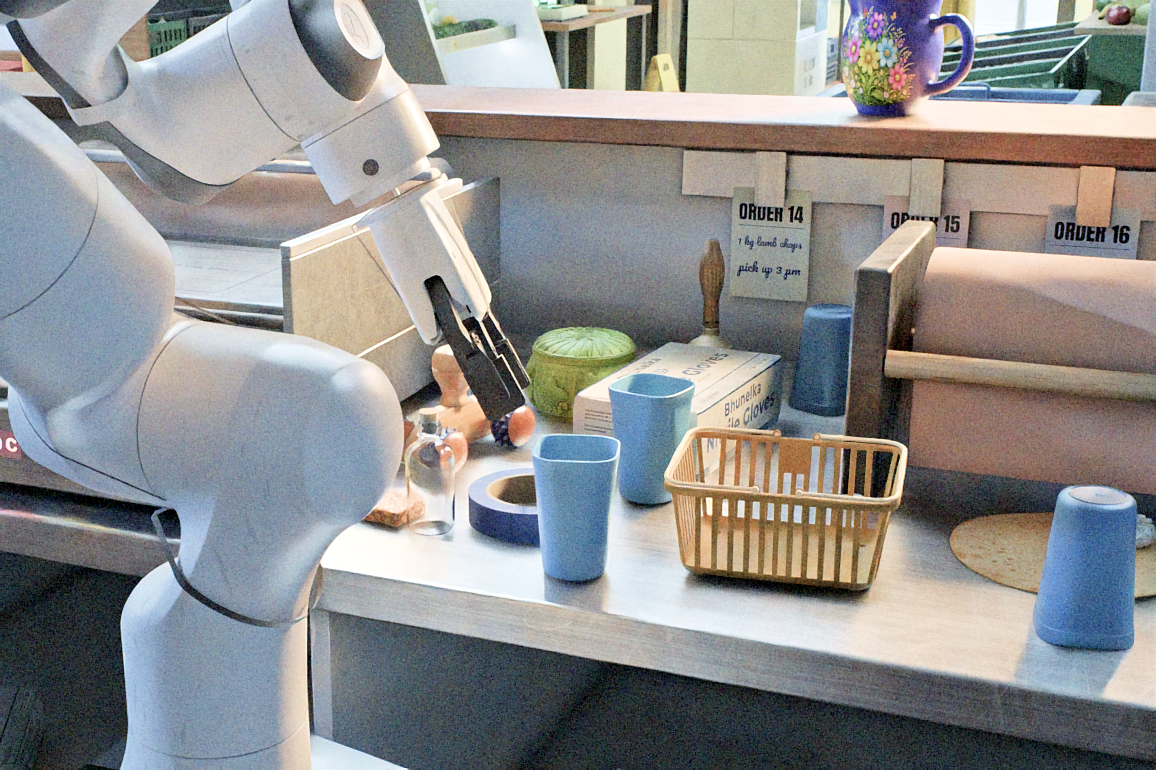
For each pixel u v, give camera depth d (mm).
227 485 904
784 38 9196
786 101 1824
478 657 1644
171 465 921
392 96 1177
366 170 1165
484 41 6408
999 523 1350
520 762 1790
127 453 936
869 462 1309
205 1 5789
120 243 815
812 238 1787
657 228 1859
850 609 1204
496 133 1802
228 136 1098
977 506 1396
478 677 1651
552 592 1245
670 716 1905
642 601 1226
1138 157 1533
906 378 1369
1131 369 1321
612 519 1385
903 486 1446
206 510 917
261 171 1795
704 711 1914
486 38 6422
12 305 784
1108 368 1328
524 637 1242
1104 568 1120
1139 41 4555
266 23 1075
